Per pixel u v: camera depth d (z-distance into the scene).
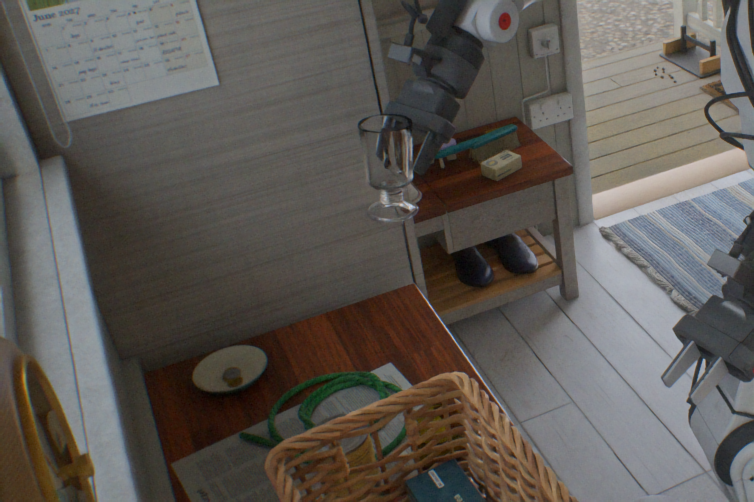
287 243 1.695
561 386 2.846
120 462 0.919
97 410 0.981
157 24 1.446
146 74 1.469
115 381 1.450
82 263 1.203
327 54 1.584
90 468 0.548
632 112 4.242
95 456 0.928
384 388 1.534
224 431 1.498
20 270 1.198
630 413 2.736
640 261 3.308
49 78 1.374
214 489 1.401
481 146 2.968
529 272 3.092
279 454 1.168
